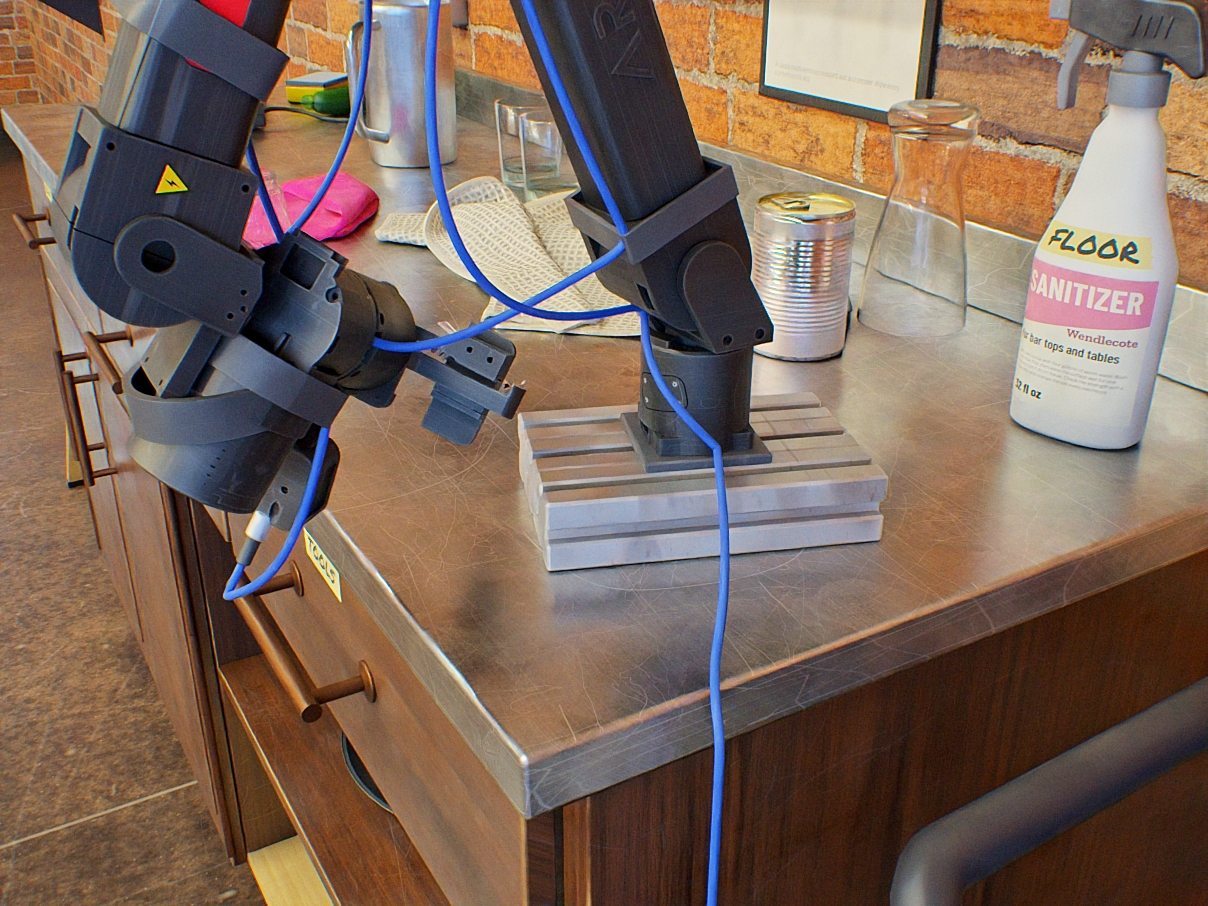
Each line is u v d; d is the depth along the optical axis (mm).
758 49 1223
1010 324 981
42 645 2168
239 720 1461
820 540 649
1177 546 698
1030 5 930
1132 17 682
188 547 1345
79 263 452
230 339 501
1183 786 839
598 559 628
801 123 1191
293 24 2496
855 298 1041
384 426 794
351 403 828
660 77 549
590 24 522
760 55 1209
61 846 1718
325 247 511
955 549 650
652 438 654
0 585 2351
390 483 719
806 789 614
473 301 1029
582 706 525
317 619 825
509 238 1115
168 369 500
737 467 649
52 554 2459
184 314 472
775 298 888
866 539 654
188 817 1772
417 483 719
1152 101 691
